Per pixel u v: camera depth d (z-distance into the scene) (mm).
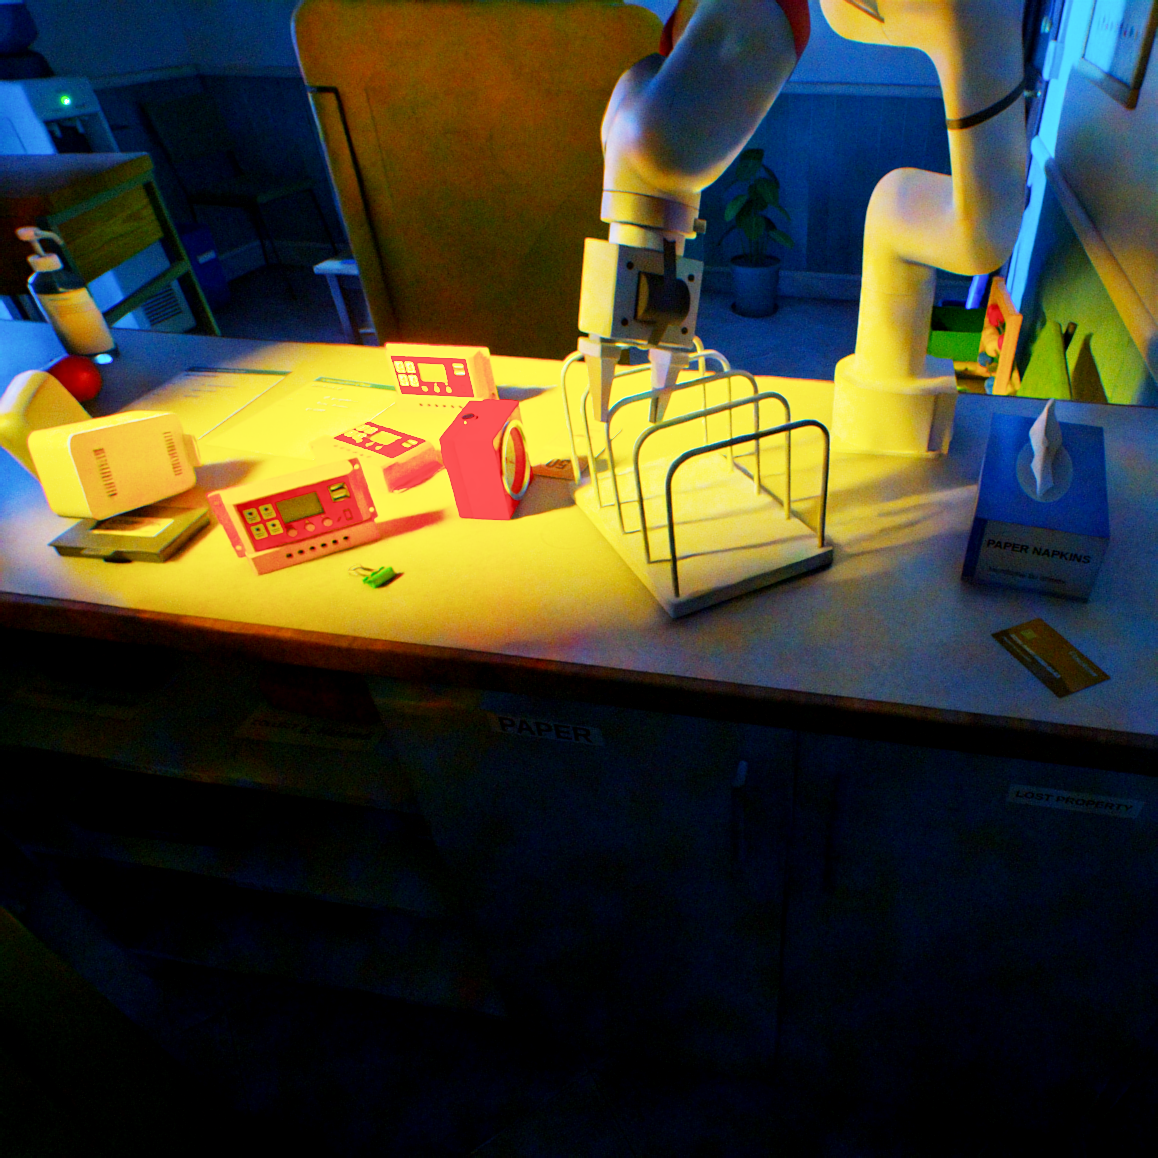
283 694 970
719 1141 1203
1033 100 2762
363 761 937
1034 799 682
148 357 1146
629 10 1518
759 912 876
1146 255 1302
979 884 775
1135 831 688
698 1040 1123
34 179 1745
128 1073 720
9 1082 639
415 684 724
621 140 594
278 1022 1333
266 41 3910
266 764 932
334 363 1135
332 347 1181
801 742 687
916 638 683
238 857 1113
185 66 3966
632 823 808
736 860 753
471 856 903
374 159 1575
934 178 775
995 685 639
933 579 749
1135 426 1001
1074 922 789
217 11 3863
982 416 1019
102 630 715
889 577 750
